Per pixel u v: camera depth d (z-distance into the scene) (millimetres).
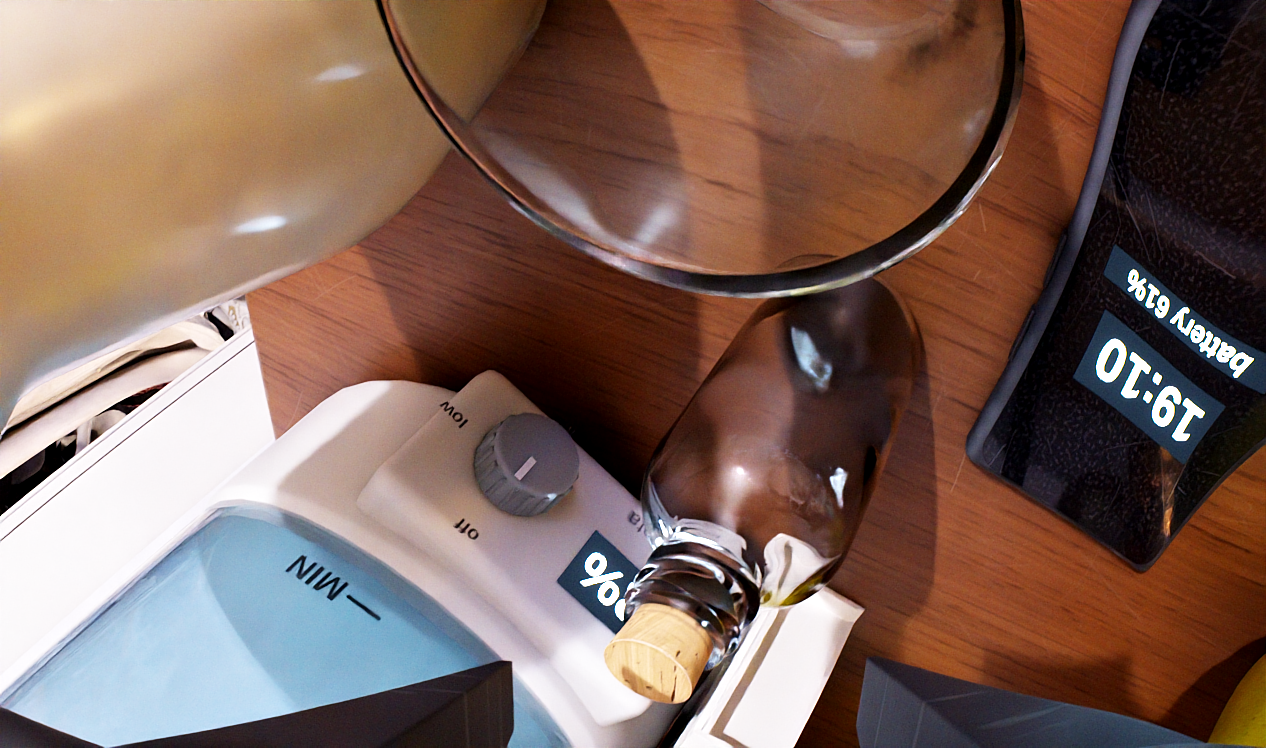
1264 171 92
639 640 125
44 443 1637
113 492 579
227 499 262
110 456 605
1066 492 157
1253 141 91
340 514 231
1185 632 149
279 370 346
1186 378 119
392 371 301
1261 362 105
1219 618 141
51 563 531
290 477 249
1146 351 126
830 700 258
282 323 326
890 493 203
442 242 252
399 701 89
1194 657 150
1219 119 93
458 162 232
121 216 111
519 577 215
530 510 220
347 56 125
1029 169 138
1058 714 56
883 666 91
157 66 106
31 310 108
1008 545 186
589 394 251
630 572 227
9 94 94
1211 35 88
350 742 75
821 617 234
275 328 331
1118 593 163
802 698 215
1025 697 65
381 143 139
